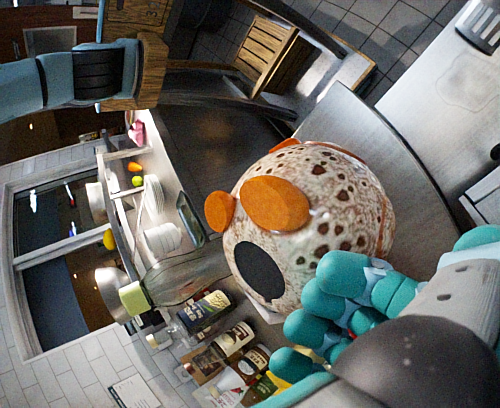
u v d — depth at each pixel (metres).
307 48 0.685
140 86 0.313
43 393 0.266
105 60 0.227
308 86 0.810
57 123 1.353
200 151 0.658
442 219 0.117
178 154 0.559
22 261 0.530
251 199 0.096
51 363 0.364
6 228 0.515
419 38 0.438
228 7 1.085
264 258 0.105
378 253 0.089
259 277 0.116
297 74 0.824
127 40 0.253
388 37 0.538
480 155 0.155
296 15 0.411
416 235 0.140
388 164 0.147
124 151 0.574
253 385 0.383
